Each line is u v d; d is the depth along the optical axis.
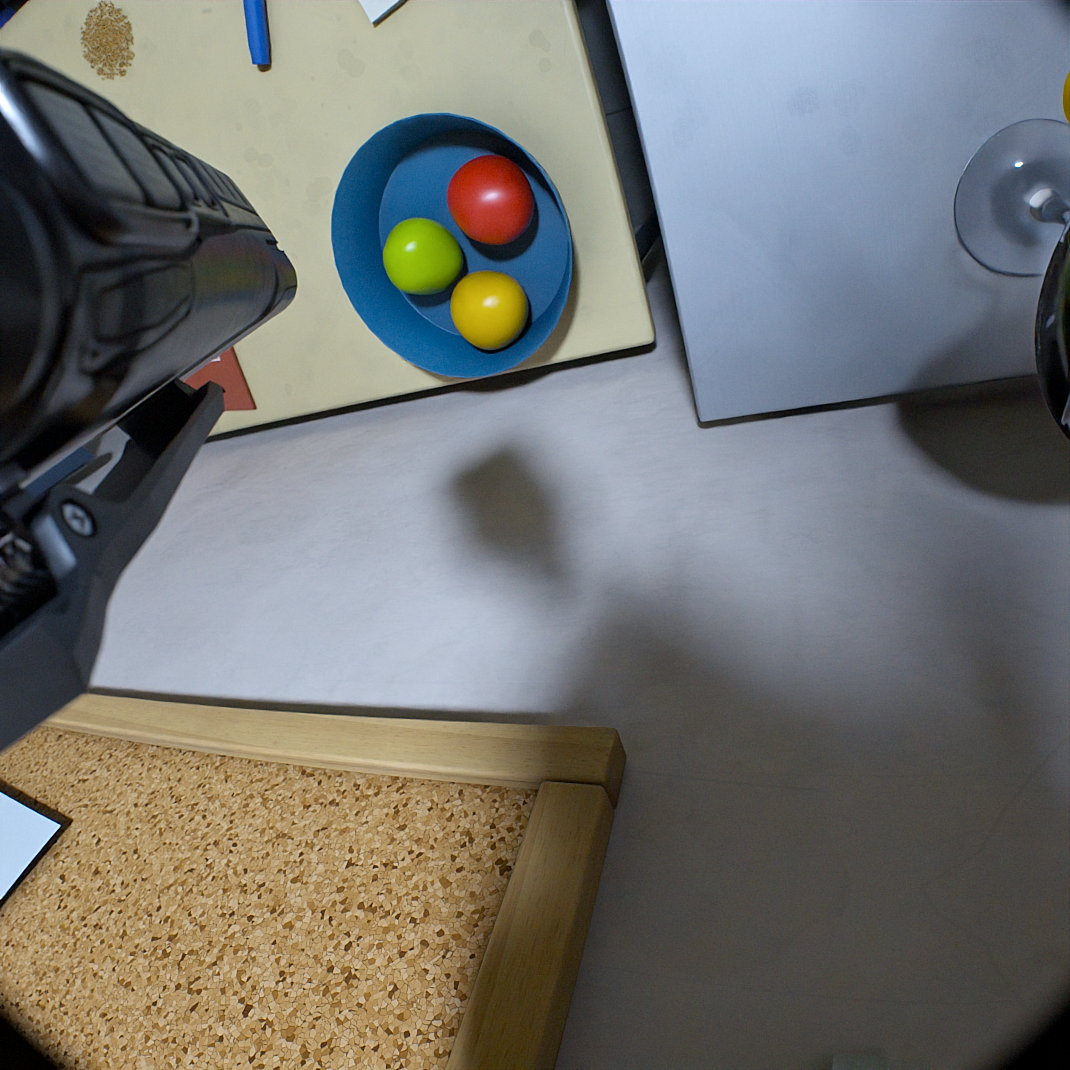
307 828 0.223
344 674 0.312
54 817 0.264
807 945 0.153
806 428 0.378
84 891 0.222
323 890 0.199
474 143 0.480
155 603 0.449
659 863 0.186
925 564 0.255
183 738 0.277
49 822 0.252
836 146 0.287
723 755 0.211
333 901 0.194
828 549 0.282
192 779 0.262
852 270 0.315
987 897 0.147
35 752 0.312
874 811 0.178
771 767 0.202
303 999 0.168
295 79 0.489
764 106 0.287
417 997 0.161
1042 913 0.138
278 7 0.460
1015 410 0.326
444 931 0.176
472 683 0.279
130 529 0.060
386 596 0.362
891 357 0.333
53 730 0.325
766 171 0.302
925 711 0.200
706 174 0.311
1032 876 0.146
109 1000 0.179
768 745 0.209
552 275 0.521
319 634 0.349
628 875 0.186
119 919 0.207
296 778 0.246
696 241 0.331
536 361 0.571
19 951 0.201
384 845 0.208
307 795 0.237
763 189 0.307
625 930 0.172
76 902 0.218
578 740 0.213
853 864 0.167
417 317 0.571
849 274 0.317
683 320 0.356
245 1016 0.167
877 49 0.259
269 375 0.667
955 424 0.333
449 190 0.461
